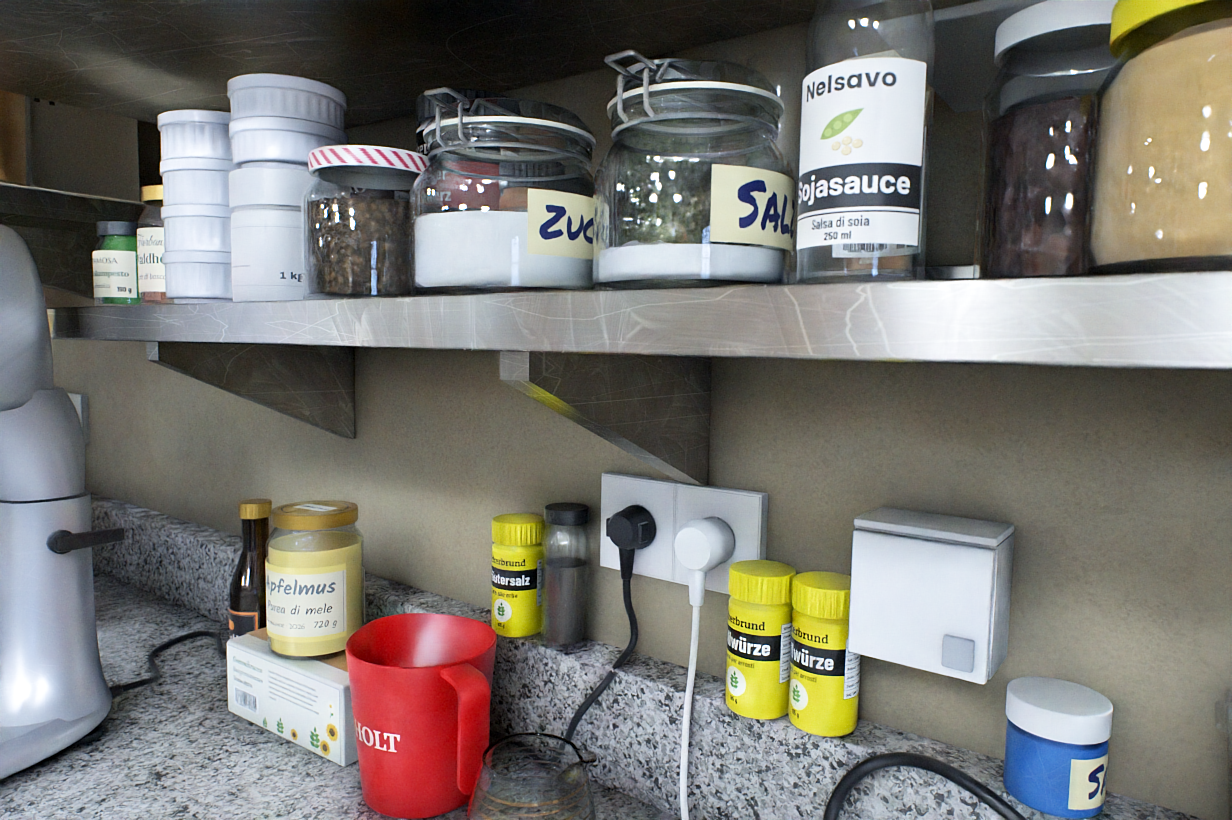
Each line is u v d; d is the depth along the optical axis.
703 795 0.631
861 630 0.536
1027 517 0.523
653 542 0.686
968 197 0.532
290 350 0.870
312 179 0.604
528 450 0.781
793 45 0.598
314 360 0.894
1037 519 0.519
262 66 0.708
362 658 0.694
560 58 0.675
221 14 0.595
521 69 0.704
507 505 0.802
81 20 0.612
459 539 0.847
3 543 0.734
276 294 0.602
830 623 0.558
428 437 0.867
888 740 0.563
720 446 0.655
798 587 0.571
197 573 1.098
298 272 0.604
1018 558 0.527
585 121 0.716
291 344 0.537
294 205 0.599
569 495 0.753
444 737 0.633
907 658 0.519
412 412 0.880
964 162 0.533
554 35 0.625
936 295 0.290
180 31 0.630
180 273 0.662
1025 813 0.492
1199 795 0.477
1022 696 0.488
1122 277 0.256
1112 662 0.499
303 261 0.605
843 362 0.589
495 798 0.527
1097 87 0.403
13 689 0.723
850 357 0.311
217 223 0.658
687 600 0.682
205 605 1.090
